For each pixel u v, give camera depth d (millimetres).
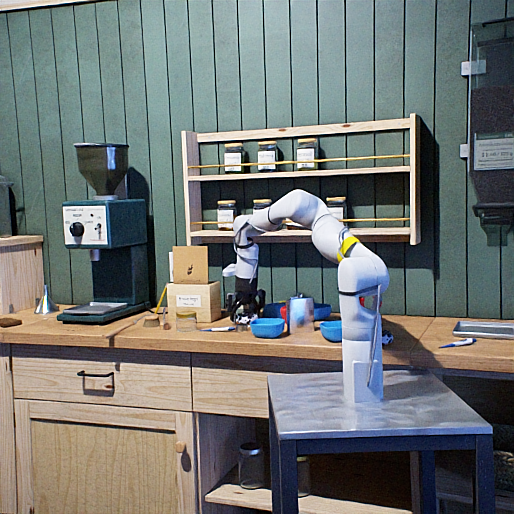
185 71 2610
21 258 2811
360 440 1460
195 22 2575
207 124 2599
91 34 2738
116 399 2290
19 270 2801
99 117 2764
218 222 2512
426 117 2312
